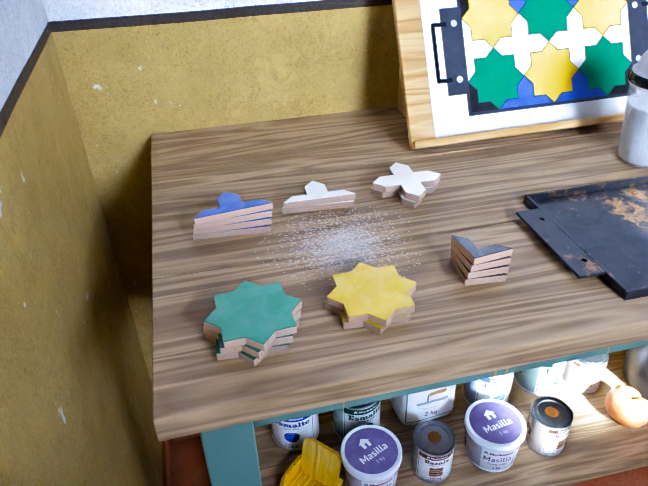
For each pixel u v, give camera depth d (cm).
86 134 101.1
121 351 106.2
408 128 95.0
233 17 96.2
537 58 97.8
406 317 62.6
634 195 82.8
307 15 98.8
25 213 63.8
